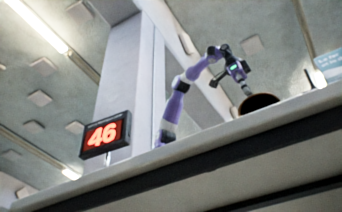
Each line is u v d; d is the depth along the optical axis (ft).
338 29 15.365
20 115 19.236
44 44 15.444
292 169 2.913
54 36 14.748
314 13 14.663
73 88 17.699
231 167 2.851
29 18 13.874
